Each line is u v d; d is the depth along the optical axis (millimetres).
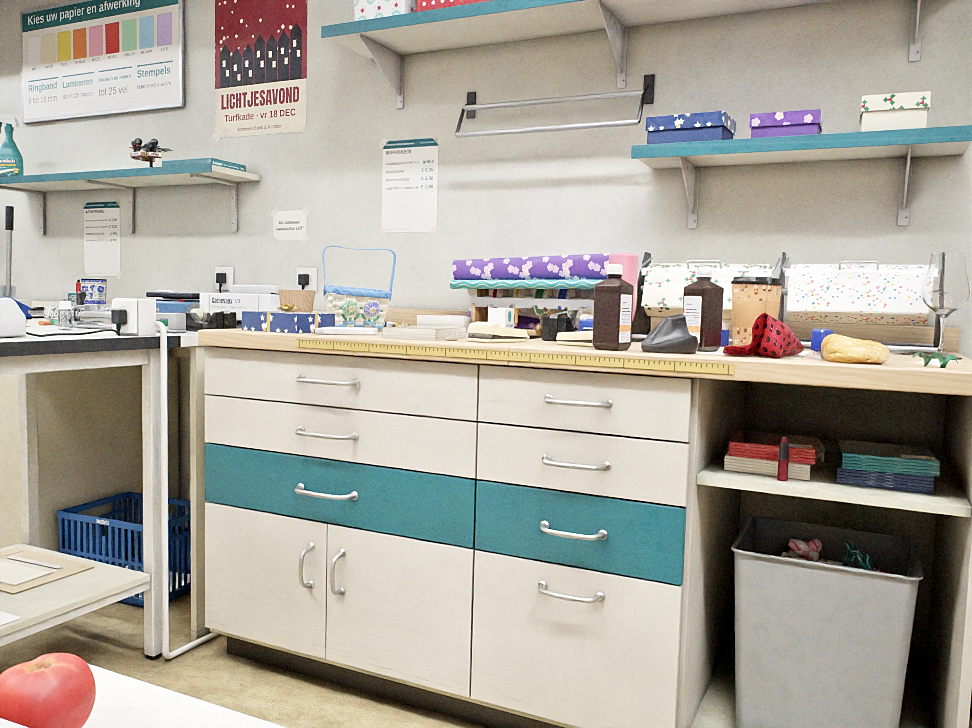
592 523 1657
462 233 2546
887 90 2005
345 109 2709
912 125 1819
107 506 2840
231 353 2054
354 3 2441
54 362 1859
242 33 2878
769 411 2162
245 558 2078
